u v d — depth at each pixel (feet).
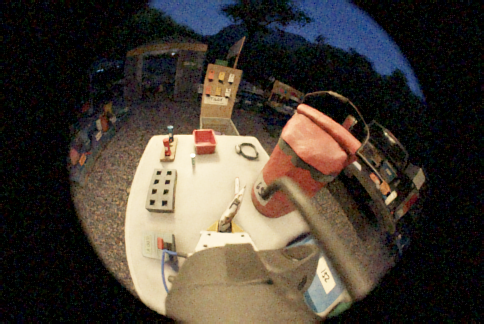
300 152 0.738
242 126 9.005
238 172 1.732
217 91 3.755
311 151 0.694
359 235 3.111
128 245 0.353
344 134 0.585
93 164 1.482
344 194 5.839
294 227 1.204
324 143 0.680
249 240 0.392
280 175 0.920
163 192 0.967
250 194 1.473
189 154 1.696
